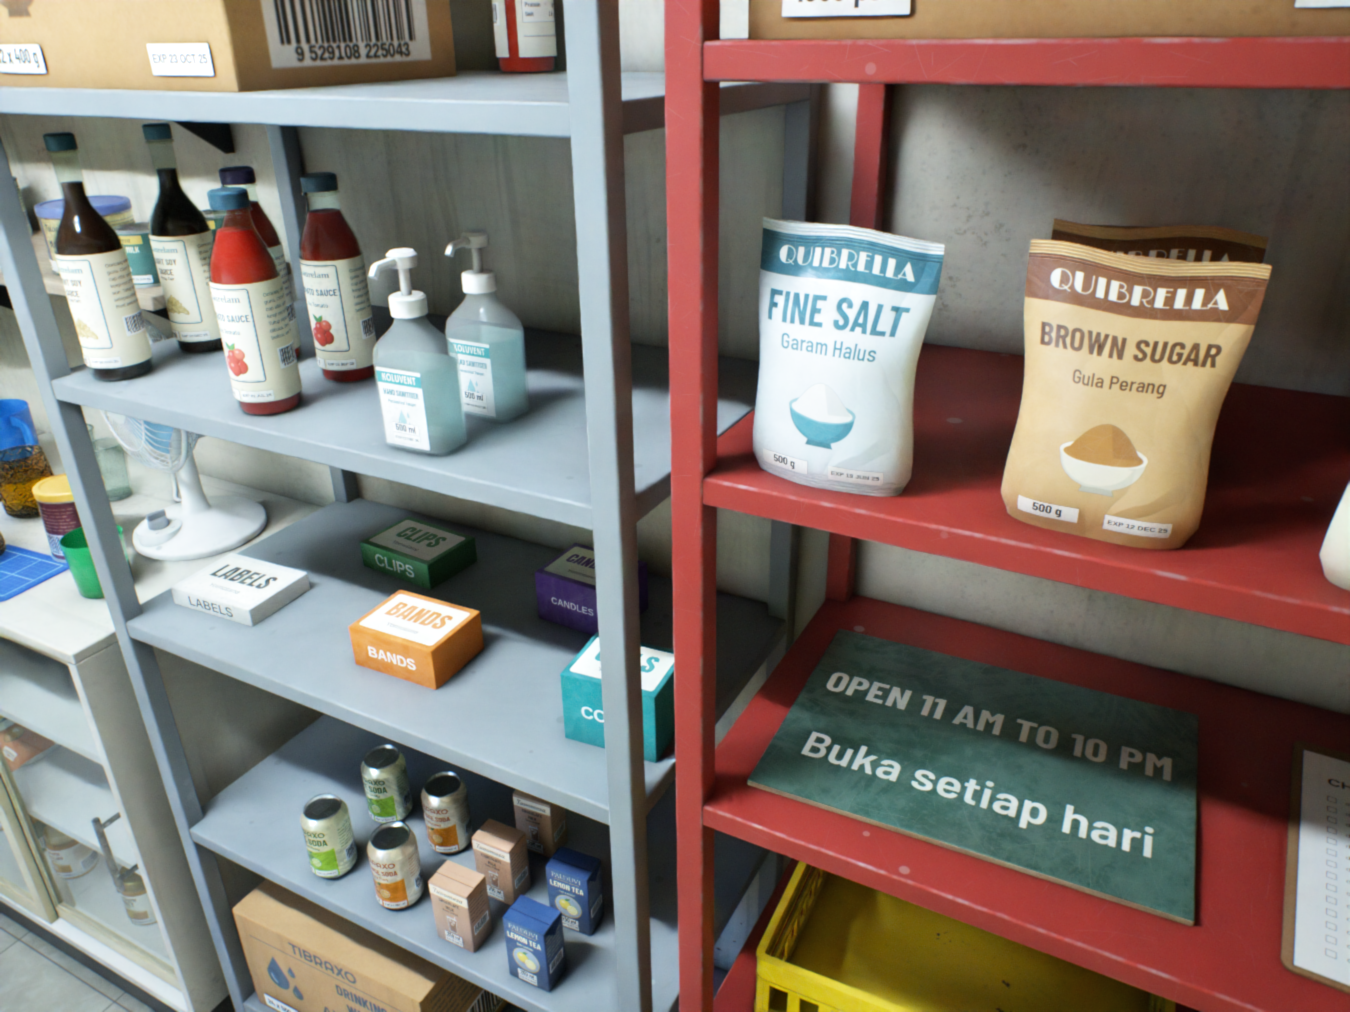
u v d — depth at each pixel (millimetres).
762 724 1062
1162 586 655
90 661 1385
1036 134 987
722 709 1185
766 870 1554
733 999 1201
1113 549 680
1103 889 845
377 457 974
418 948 1330
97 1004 1833
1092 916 829
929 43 591
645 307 1284
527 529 1549
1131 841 893
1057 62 563
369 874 1438
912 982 1214
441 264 1417
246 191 1004
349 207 1457
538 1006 1244
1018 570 699
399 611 1262
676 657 887
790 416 763
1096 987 1204
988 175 1023
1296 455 820
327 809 1403
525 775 1068
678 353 758
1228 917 826
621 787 995
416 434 960
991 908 838
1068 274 643
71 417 1231
